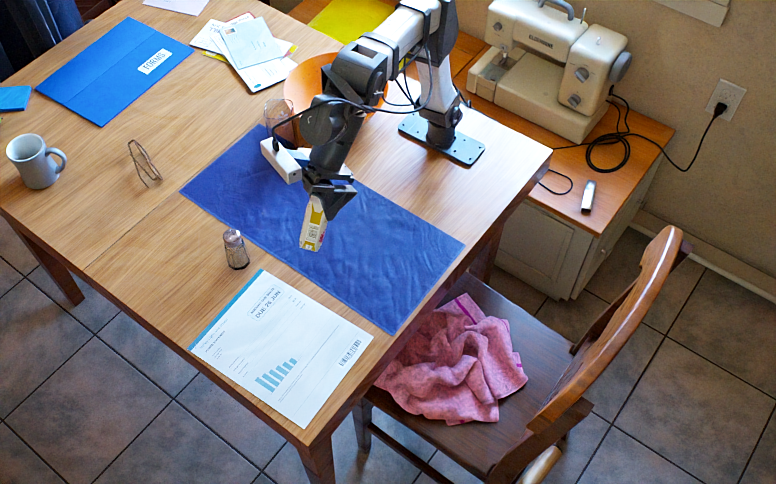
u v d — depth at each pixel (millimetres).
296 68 1690
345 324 1398
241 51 1833
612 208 1903
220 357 1365
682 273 2323
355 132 1158
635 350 2175
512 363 1624
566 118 1979
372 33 1157
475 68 2092
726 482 1949
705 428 2035
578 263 2034
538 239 2074
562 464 1988
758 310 2241
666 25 1858
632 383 2116
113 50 1854
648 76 1997
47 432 2071
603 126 2068
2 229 2483
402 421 1597
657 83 1994
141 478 1991
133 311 1432
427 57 1228
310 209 1247
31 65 1839
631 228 2426
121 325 2262
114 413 2099
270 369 1348
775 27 1682
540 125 2057
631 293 1247
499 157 1631
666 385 2110
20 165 1539
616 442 2019
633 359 2159
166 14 1940
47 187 1610
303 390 1323
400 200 1568
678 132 2061
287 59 1825
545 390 1627
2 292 2340
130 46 1861
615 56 1831
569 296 2183
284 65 1812
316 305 1423
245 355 1366
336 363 1352
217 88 1776
